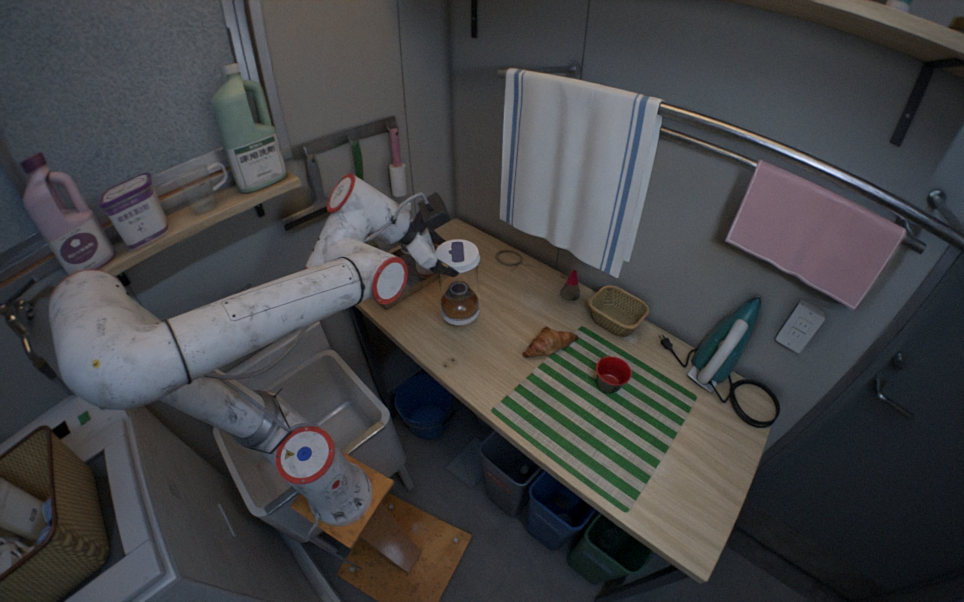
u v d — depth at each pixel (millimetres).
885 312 573
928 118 374
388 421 1048
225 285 880
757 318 801
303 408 1245
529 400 849
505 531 1363
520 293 1126
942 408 580
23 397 505
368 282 544
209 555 592
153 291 721
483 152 1185
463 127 1184
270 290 419
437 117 1155
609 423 806
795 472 1002
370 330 1424
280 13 637
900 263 515
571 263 1177
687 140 628
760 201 586
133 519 460
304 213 937
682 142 638
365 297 555
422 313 1050
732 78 593
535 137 696
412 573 1209
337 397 1362
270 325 408
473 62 1005
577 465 731
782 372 824
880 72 398
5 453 358
